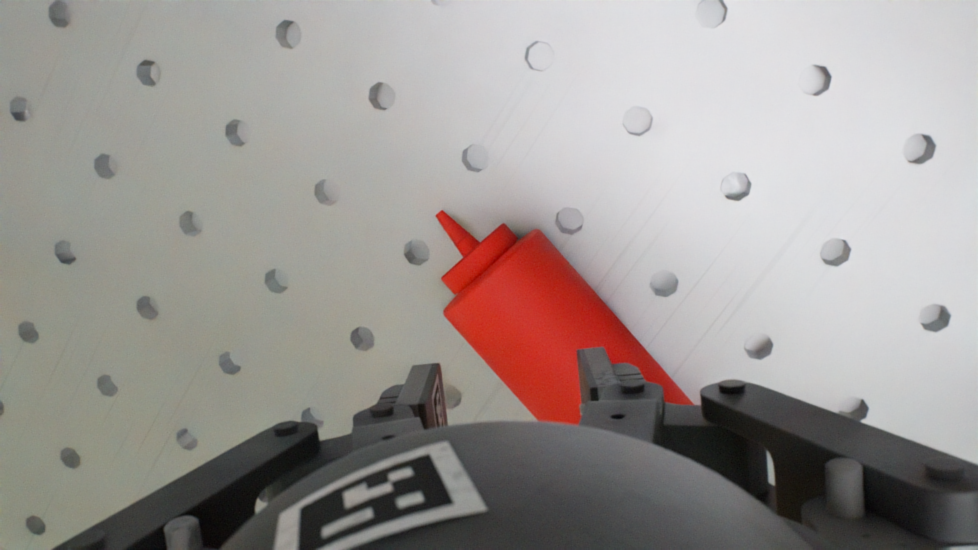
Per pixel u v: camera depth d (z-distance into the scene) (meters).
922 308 0.352
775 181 0.350
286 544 0.060
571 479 0.063
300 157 0.385
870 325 0.357
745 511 0.069
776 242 0.356
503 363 0.337
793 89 0.340
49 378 0.441
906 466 0.116
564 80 0.355
